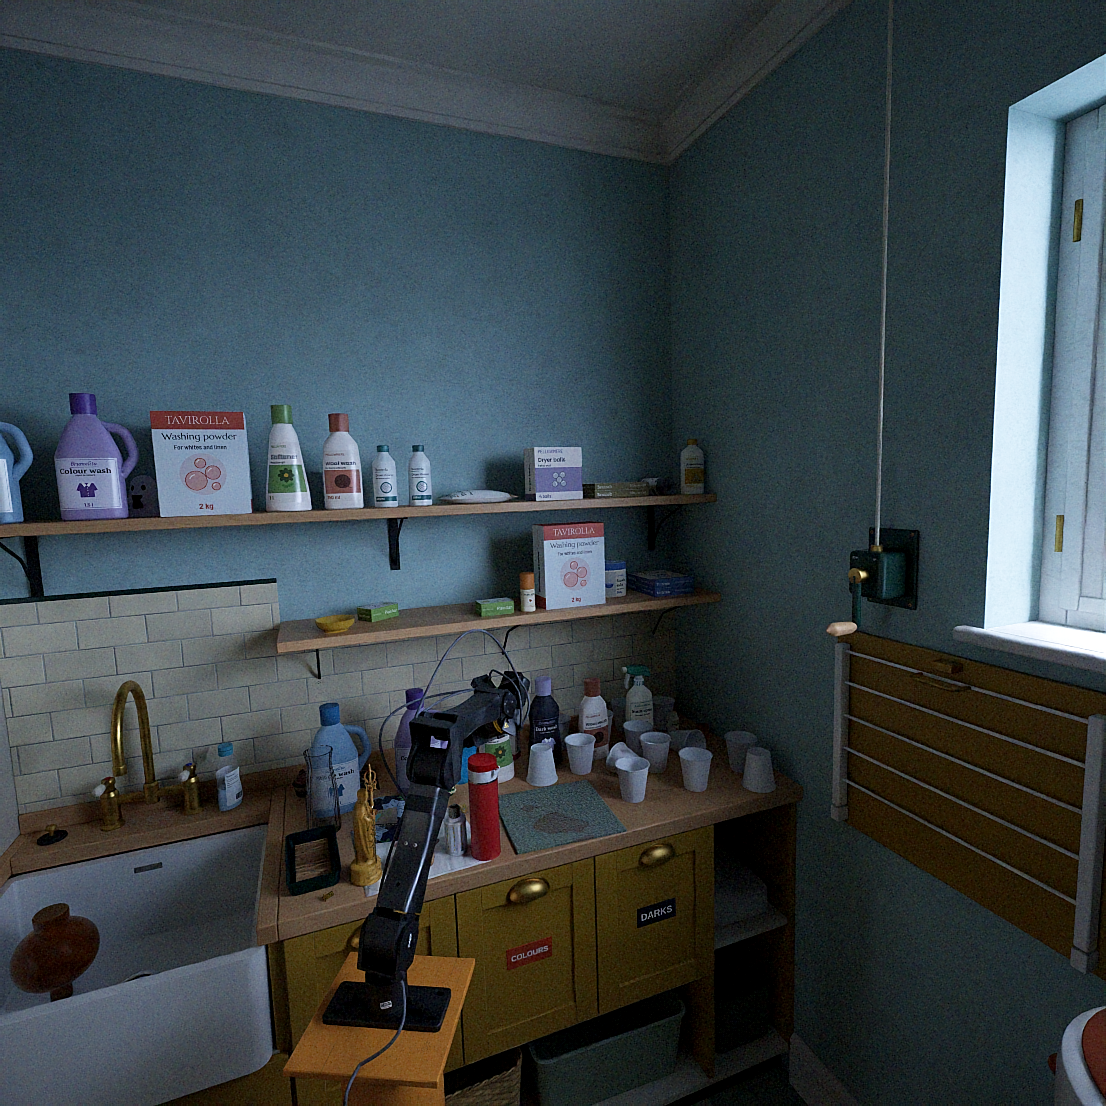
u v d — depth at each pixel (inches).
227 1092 47.29
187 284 62.25
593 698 72.52
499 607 67.79
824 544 60.50
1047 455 47.34
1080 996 42.29
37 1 54.11
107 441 54.83
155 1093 44.66
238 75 61.36
